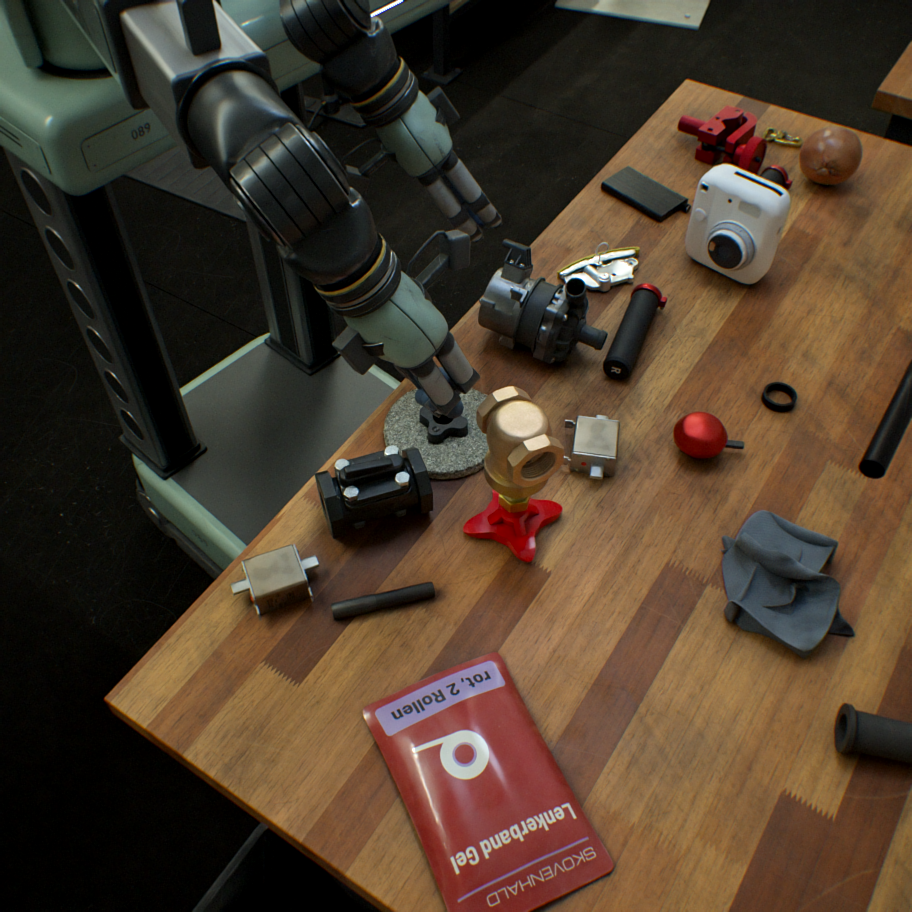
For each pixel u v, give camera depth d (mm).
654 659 820
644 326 1046
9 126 949
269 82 660
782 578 847
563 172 2701
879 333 1069
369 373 1847
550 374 1038
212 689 810
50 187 1231
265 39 1020
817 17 3244
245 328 2316
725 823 732
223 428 1764
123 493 2002
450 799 720
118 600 1838
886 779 751
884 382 1022
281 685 811
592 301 1111
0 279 2447
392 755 758
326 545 901
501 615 850
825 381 1024
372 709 791
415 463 885
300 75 1083
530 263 1032
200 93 631
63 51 932
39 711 1691
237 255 2492
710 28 3208
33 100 920
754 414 996
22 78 946
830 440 972
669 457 961
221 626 848
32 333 2317
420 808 725
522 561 886
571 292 995
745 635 833
